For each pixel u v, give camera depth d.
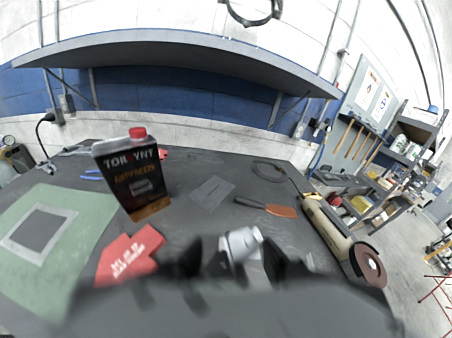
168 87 0.440
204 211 0.296
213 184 0.394
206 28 0.322
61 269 0.077
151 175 0.204
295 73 0.250
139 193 0.196
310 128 0.670
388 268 0.820
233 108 0.548
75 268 0.094
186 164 0.462
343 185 0.718
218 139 0.637
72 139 0.434
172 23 0.285
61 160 0.260
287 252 0.241
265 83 0.447
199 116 0.546
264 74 0.327
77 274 0.089
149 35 0.155
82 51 0.131
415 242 1.170
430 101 0.536
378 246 1.131
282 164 0.685
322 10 0.277
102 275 0.104
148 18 0.247
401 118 0.602
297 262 0.059
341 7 0.252
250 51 0.213
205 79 0.450
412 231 1.464
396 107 0.611
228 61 0.275
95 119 0.425
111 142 0.150
